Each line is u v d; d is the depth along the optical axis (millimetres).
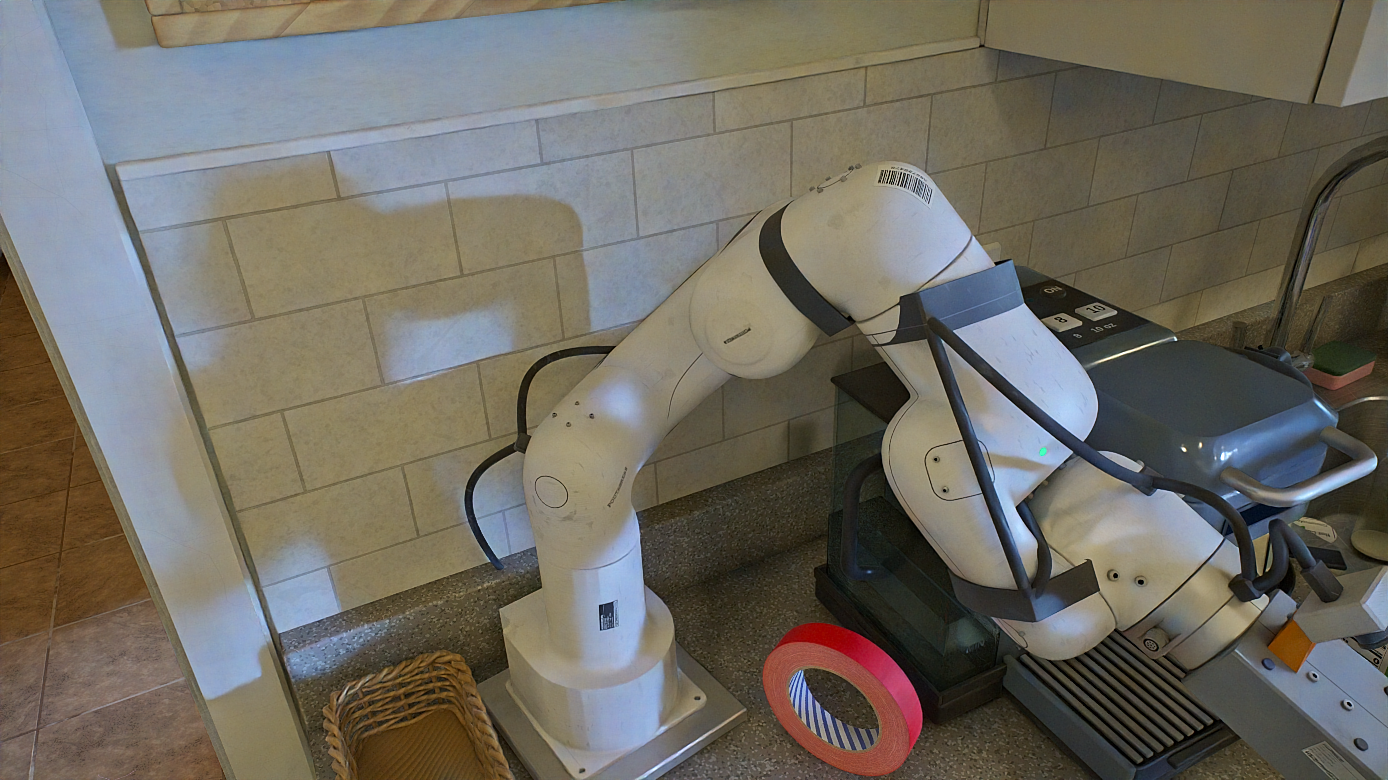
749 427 933
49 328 628
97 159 589
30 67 554
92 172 588
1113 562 516
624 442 679
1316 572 467
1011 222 978
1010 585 508
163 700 2069
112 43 579
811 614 908
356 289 698
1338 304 1278
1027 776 743
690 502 922
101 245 607
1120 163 1014
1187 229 1114
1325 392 1216
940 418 507
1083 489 533
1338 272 1299
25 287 613
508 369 783
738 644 877
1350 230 1268
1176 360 665
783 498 956
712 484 943
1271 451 593
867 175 498
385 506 786
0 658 2210
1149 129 1012
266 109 630
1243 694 500
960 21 854
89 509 2712
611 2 704
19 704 2084
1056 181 982
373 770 769
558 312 782
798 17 779
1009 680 790
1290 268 1094
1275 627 510
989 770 749
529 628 782
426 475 791
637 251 792
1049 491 548
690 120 763
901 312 497
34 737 2002
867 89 828
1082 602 512
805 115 811
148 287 638
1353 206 1247
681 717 783
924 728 786
